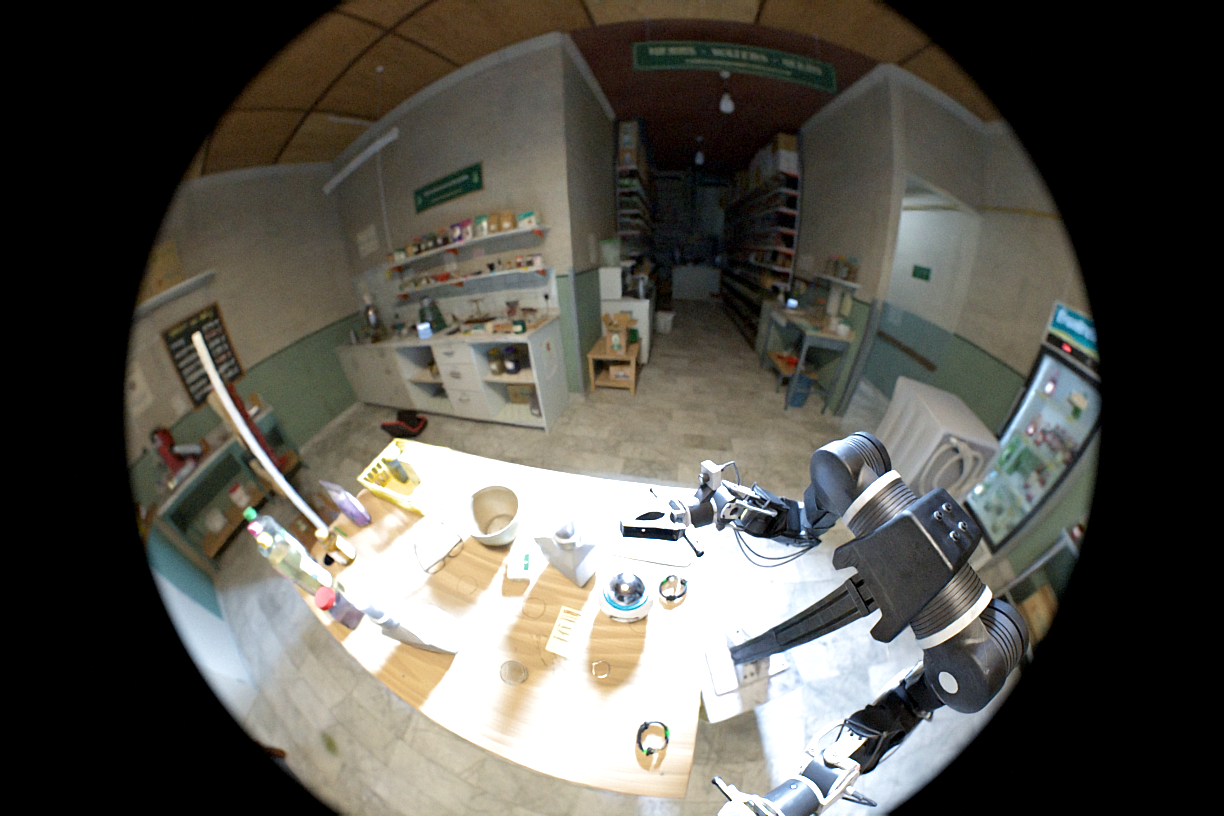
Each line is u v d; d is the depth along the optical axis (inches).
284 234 49.06
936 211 43.36
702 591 19.68
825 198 74.26
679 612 18.32
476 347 78.03
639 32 31.87
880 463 9.80
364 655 11.79
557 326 87.25
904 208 60.74
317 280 73.59
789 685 17.18
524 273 80.84
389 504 27.05
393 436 89.05
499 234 67.09
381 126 48.23
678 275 260.61
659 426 90.74
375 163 58.56
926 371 67.18
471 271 83.52
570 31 30.69
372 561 20.10
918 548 5.55
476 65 37.05
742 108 69.55
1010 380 26.57
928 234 52.12
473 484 30.90
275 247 47.19
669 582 20.75
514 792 13.26
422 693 10.87
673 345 155.10
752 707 16.21
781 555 48.45
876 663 22.38
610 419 95.13
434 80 38.10
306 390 78.24
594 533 25.50
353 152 53.75
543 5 19.09
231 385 19.53
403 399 96.92
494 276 74.99
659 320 169.59
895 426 47.35
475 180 63.56
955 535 4.54
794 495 61.81
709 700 18.00
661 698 12.50
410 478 29.23
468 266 82.55
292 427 71.38
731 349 149.80
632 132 98.68
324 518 48.19
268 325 54.33
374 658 11.94
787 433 83.73
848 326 71.03
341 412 99.28
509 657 15.01
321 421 87.46
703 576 20.88
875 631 6.35
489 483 31.13
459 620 17.05
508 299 87.22
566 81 44.18
